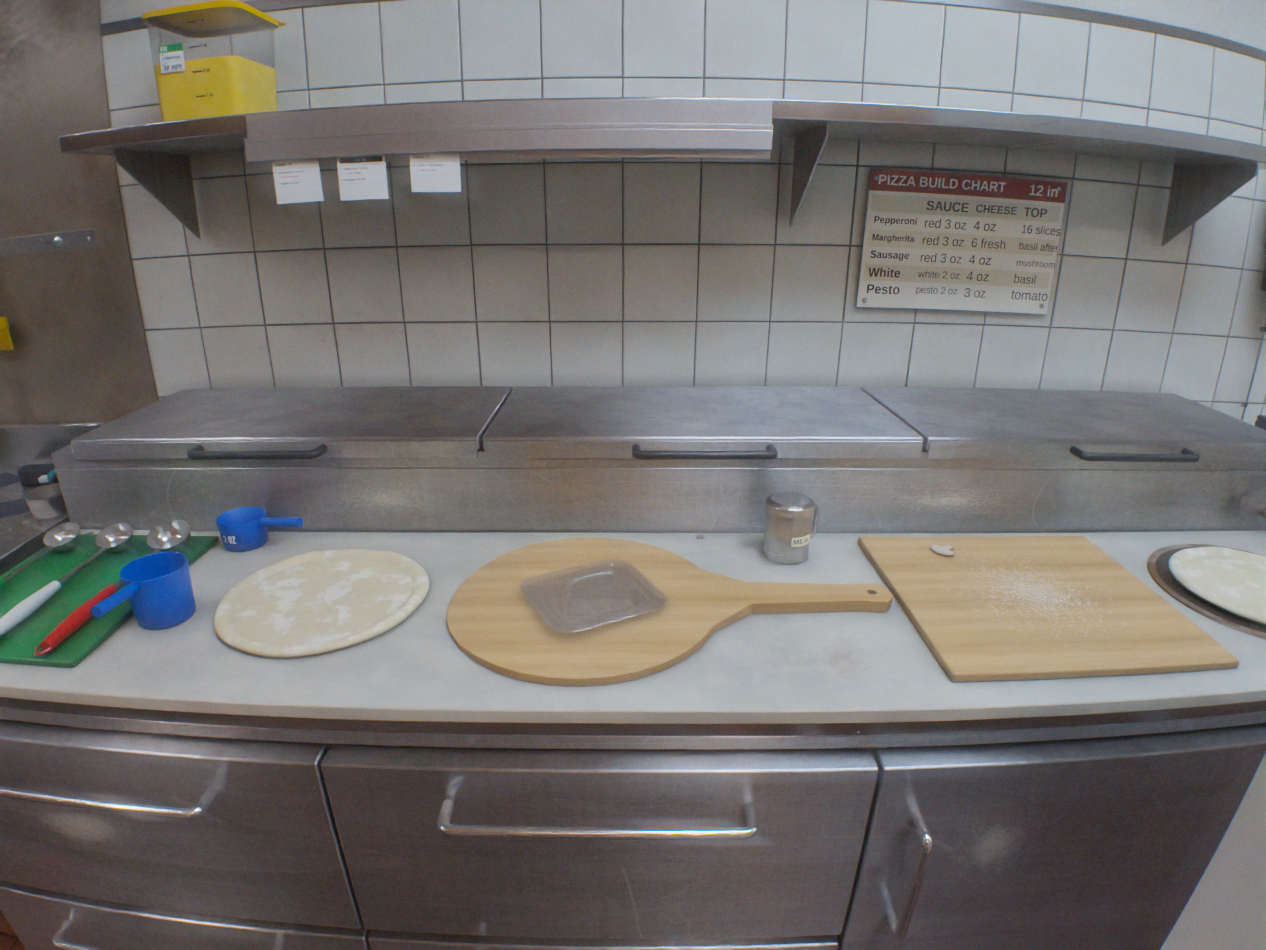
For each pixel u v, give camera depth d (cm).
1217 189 120.3
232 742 82.5
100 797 83.1
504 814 82.1
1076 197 136.1
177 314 146.7
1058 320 145.6
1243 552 107.9
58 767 81.4
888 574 103.6
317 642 88.6
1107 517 119.3
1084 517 119.3
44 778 82.3
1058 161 133.6
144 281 144.0
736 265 142.6
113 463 117.1
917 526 120.2
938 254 139.9
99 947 95.9
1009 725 80.5
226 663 84.7
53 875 89.8
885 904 88.0
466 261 142.7
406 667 84.7
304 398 139.0
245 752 80.9
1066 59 126.3
